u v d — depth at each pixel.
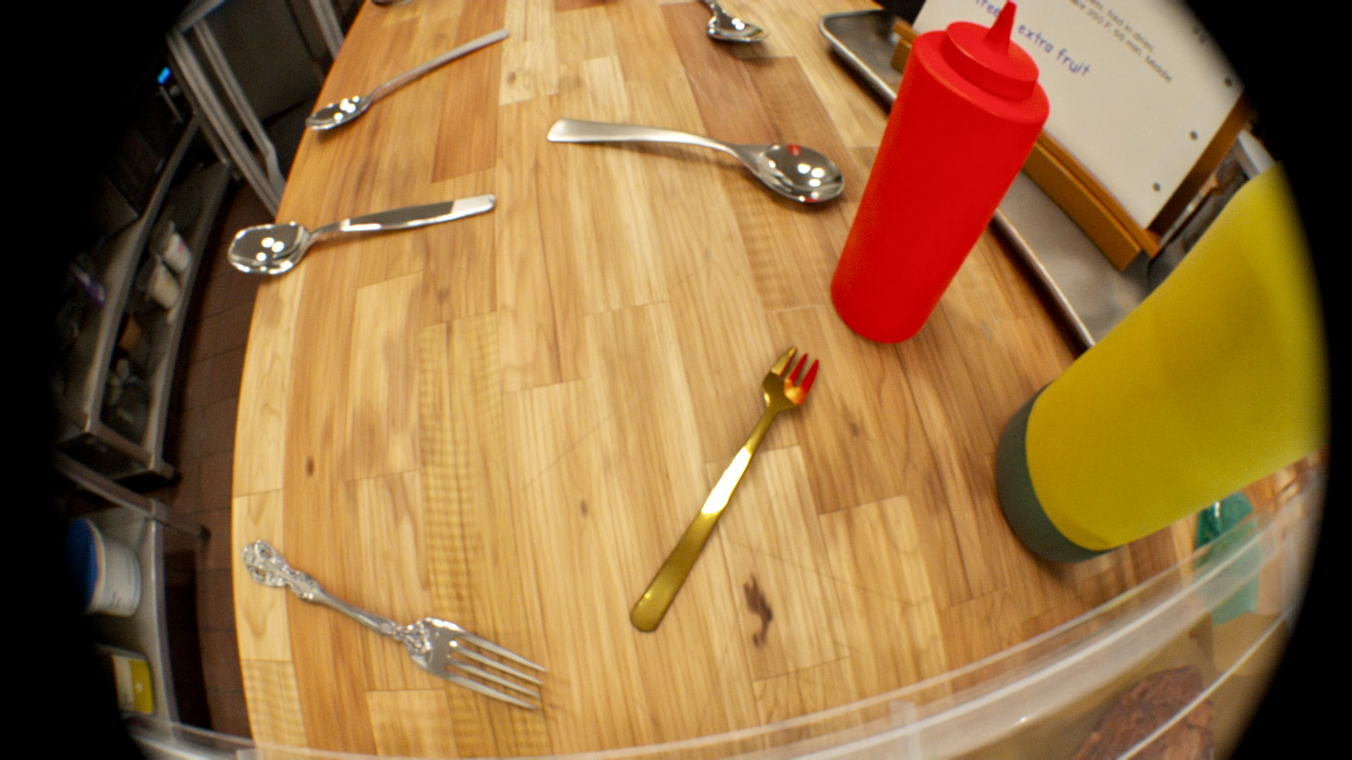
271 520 0.255
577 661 0.238
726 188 0.335
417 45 0.410
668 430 0.278
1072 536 0.219
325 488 0.263
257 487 0.261
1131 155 0.281
